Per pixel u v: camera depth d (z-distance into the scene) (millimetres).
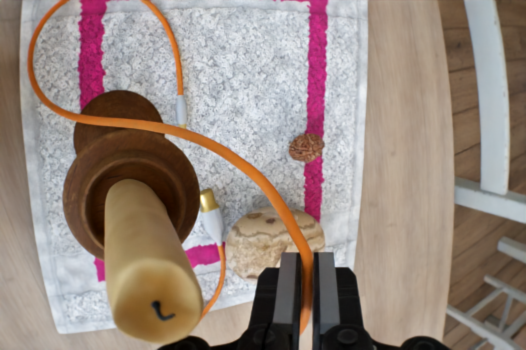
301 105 267
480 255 1714
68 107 207
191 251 261
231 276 278
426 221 355
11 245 213
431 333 418
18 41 187
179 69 223
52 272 225
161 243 58
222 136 250
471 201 526
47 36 191
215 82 239
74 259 229
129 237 61
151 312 55
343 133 286
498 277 1885
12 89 193
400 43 293
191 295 55
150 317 55
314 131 275
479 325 1444
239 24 236
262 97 254
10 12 180
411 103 312
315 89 268
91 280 237
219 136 249
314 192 288
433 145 334
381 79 293
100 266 238
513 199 457
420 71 308
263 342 82
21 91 193
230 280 278
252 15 237
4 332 221
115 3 202
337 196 297
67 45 198
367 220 322
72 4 192
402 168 324
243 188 265
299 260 118
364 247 328
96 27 202
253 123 256
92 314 242
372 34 280
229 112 248
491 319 1929
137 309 54
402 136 316
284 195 279
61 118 207
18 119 199
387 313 367
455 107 1375
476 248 1678
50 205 216
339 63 270
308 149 252
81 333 246
